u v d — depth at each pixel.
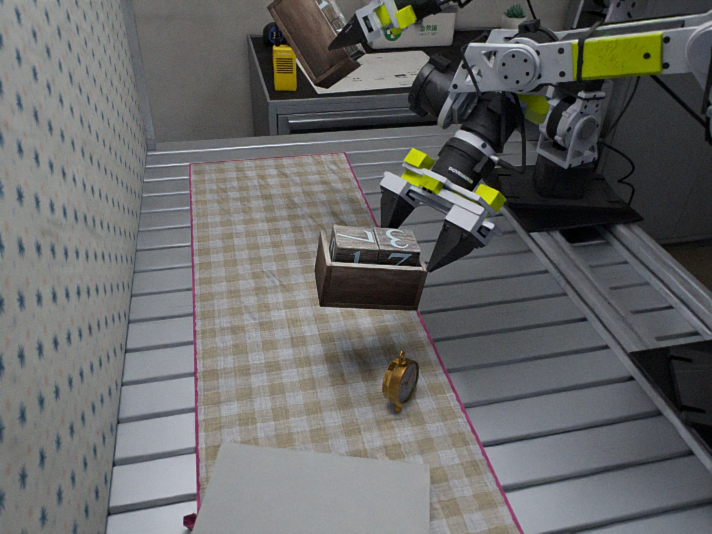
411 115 1.592
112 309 0.769
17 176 0.468
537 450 0.716
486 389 0.790
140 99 1.269
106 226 0.789
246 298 0.921
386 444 0.714
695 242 2.503
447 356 0.837
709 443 0.676
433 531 0.628
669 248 2.487
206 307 0.901
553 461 0.704
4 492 0.380
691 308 0.912
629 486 0.680
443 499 0.658
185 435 0.715
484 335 0.888
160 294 0.923
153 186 1.190
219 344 0.839
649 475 0.693
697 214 2.377
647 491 0.676
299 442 0.712
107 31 0.966
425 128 1.465
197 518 0.600
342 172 1.264
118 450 0.695
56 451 0.489
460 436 0.727
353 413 0.749
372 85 1.655
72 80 0.687
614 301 0.885
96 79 0.830
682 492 0.677
